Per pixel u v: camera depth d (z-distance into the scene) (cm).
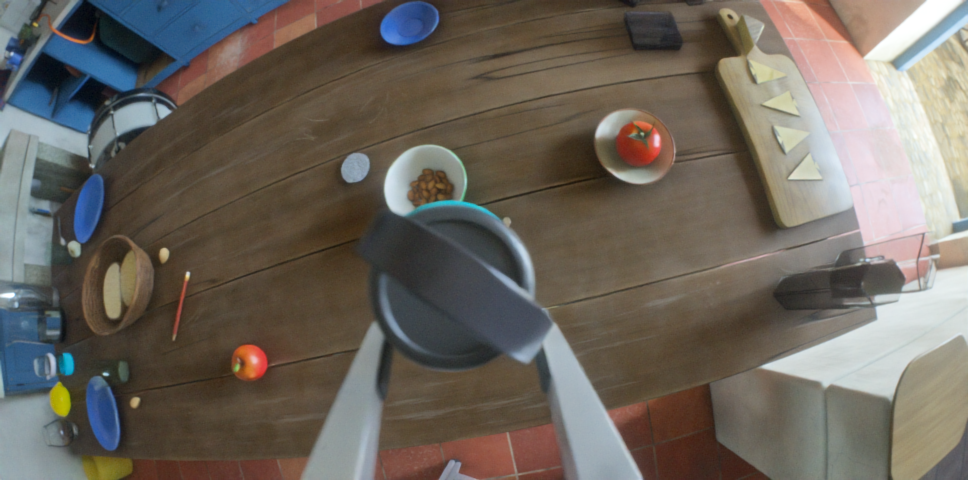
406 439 55.8
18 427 101.7
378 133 59.0
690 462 117.5
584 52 54.5
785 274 48.0
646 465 120.1
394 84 59.1
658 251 51.5
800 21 114.5
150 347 65.7
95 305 65.8
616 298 52.2
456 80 57.5
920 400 33.4
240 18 149.9
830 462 53.2
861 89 108.5
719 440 112.4
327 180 60.0
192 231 64.7
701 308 50.2
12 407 101.1
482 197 55.8
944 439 31.2
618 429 122.5
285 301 60.1
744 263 49.3
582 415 10.0
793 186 46.6
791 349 47.3
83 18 110.6
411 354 10.8
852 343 69.9
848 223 46.0
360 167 58.5
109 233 70.6
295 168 61.2
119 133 108.2
